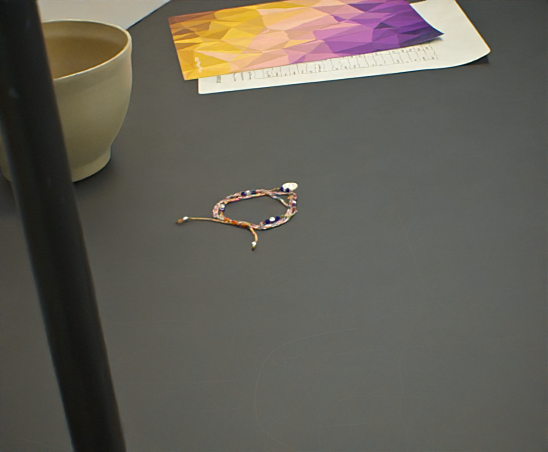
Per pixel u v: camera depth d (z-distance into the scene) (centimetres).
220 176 91.5
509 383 64.0
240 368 67.6
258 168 92.2
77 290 33.7
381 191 86.6
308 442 61.0
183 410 64.5
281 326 71.3
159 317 73.5
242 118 101.9
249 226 82.8
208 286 76.4
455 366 65.9
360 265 77.1
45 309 34.1
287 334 70.4
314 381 65.8
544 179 85.9
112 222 86.0
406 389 64.4
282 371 67.0
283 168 91.8
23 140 31.0
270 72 111.5
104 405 36.0
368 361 67.1
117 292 76.7
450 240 79.0
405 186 87.0
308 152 94.1
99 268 79.9
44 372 69.1
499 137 93.4
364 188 87.3
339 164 91.5
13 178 32.0
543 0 123.9
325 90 106.1
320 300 73.6
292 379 66.2
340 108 101.9
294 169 91.4
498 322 69.5
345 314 71.8
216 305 74.1
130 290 76.8
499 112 97.9
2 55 29.8
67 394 35.6
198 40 121.9
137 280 77.9
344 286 74.8
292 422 62.6
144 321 73.2
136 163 95.2
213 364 68.2
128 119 104.1
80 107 86.9
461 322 69.9
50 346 35.0
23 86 30.3
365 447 60.2
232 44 119.8
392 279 75.1
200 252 80.6
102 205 88.7
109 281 78.2
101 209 88.1
